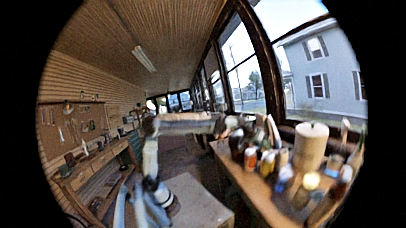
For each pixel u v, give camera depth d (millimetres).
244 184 371
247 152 438
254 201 264
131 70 2192
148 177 322
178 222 291
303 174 257
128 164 1792
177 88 6807
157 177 362
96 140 1205
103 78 1538
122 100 2484
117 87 2213
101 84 1485
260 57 717
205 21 1153
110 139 1521
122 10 436
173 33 1340
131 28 834
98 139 1271
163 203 327
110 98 1871
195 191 500
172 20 1000
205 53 2149
